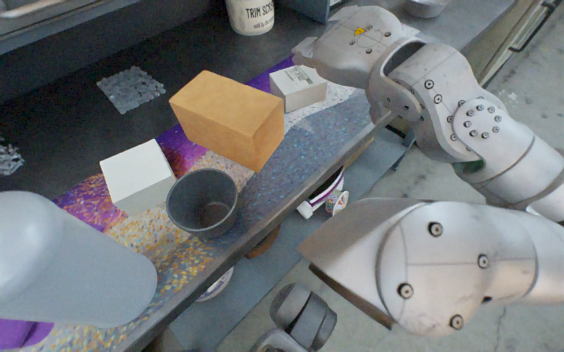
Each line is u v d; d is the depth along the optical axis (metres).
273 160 0.439
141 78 0.554
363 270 0.128
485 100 0.197
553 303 0.163
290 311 0.492
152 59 0.603
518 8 0.899
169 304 0.325
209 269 0.347
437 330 0.127
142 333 0.308
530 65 2.002
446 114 0.202
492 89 1.862
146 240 0.368
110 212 0.392
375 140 1.368
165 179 0.365
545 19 0.905
